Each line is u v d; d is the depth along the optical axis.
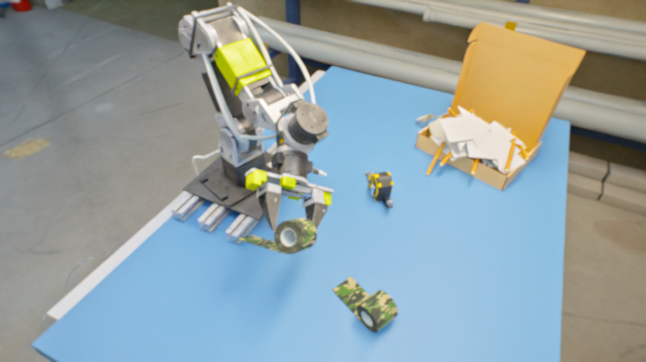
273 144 1.040
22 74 2.857
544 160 1.066
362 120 1.191
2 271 1.635
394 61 2.114
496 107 1.090
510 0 1.981
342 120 1.188
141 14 3.791
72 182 2.037
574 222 1.915
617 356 1.434
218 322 0.699
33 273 1.630
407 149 1.089
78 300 0.729
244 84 0.685
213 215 0.847
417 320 0.711
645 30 1.672
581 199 2.036
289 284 0.759
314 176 0.995
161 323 0.695
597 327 1.514
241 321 0.701
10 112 2.494
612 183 2.046
